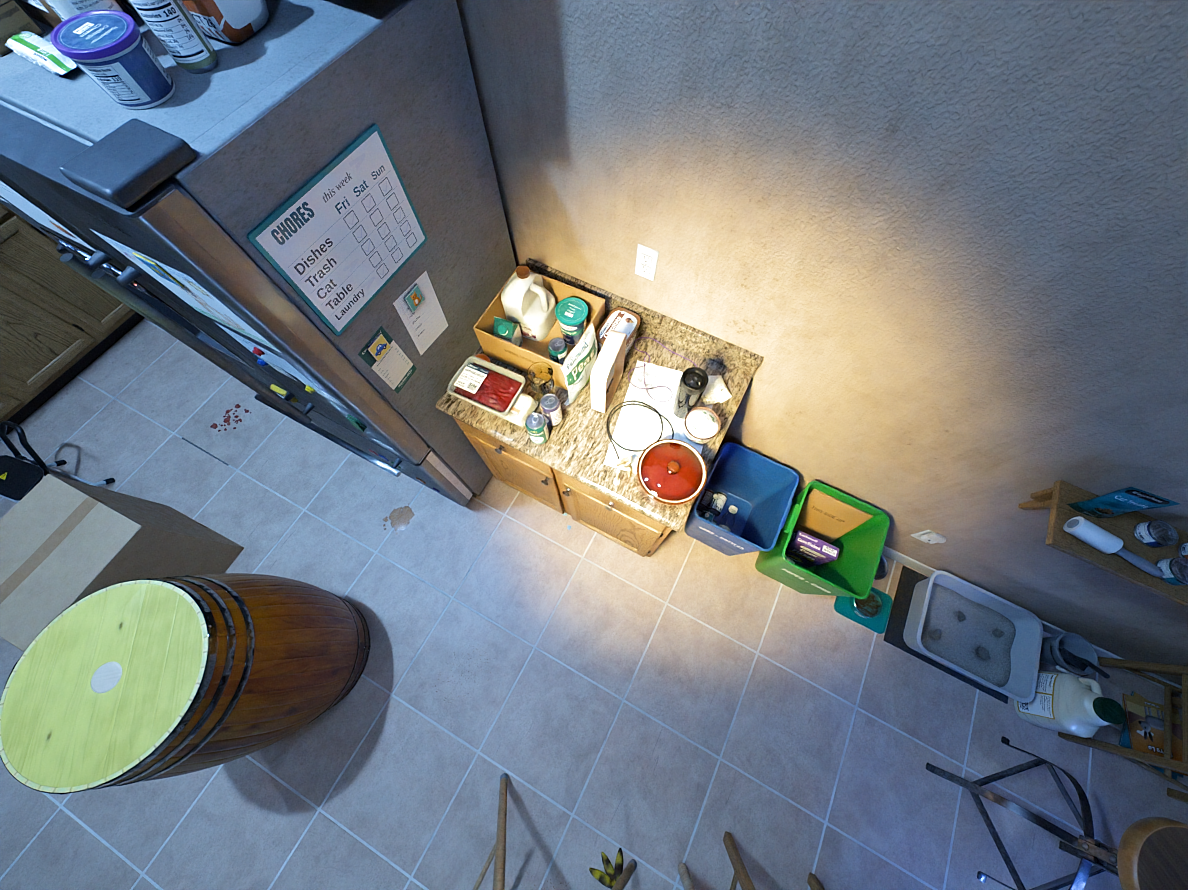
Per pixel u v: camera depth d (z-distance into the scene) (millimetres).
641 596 2098
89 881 1697
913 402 1277
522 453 1476
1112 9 573
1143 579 1155
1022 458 1261
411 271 1132
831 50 729
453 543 2187
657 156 1023
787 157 894
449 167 1092
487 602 2083
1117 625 1745
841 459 1688
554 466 1380
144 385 2511
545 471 1535
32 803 1786
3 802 1787
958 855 1744
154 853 1728
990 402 1153
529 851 1735
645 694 1943
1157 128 638
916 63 695
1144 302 816
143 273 936
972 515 1593
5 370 2218
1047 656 1929
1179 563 1137
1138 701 1930
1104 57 607
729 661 1995
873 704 1936
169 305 1151
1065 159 707
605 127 1025
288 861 1720
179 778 1818
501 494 2284
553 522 2231
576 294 1473
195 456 2351
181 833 1751
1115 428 1051
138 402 2470
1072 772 1851
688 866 1722
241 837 1747
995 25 628
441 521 2228
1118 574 1166
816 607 2086
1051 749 1881
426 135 990
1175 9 553
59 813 1774
